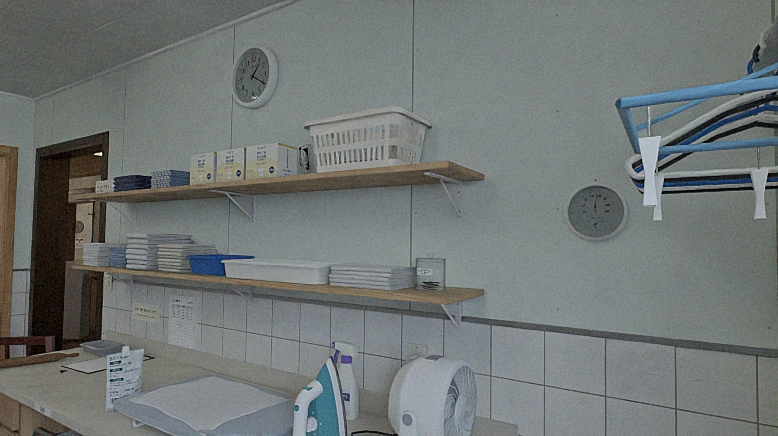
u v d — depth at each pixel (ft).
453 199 4.563
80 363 6.678
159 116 7.531
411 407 3.297
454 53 4.625
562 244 3.976
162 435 4.303
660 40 3.633
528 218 4.147
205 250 6.134
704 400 3.379
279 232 5.886
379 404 4.871
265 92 5.964
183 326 6.904
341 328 5.268
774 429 3.156
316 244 5.532
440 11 4.733
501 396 4.214
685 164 3.506
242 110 6.388
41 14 6.382
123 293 7.917
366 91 5.215
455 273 4.517
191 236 6.739
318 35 5.659
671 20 3.597
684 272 3.481
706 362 3.382
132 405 4.387
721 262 3.358
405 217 4.860
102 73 8.534
